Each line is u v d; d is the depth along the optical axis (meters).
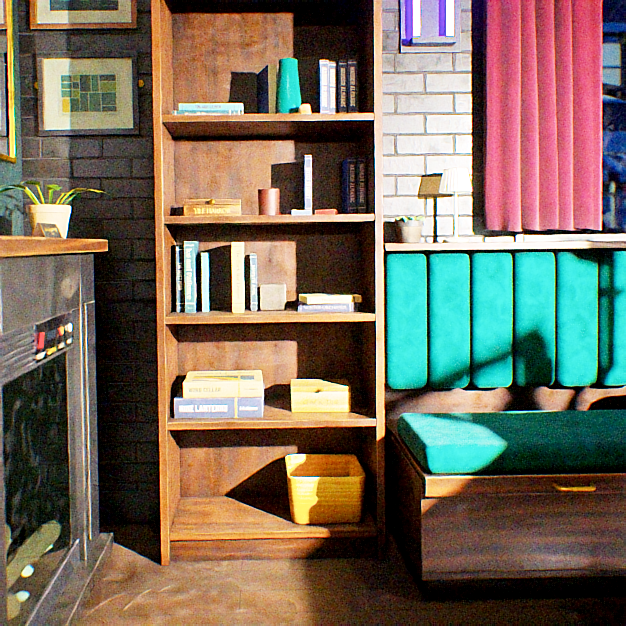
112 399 2.400
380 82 2.057
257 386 2.147
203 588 1.946
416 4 2.324
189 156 2.359
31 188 2.371
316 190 2.371
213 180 2.363
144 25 2.361
